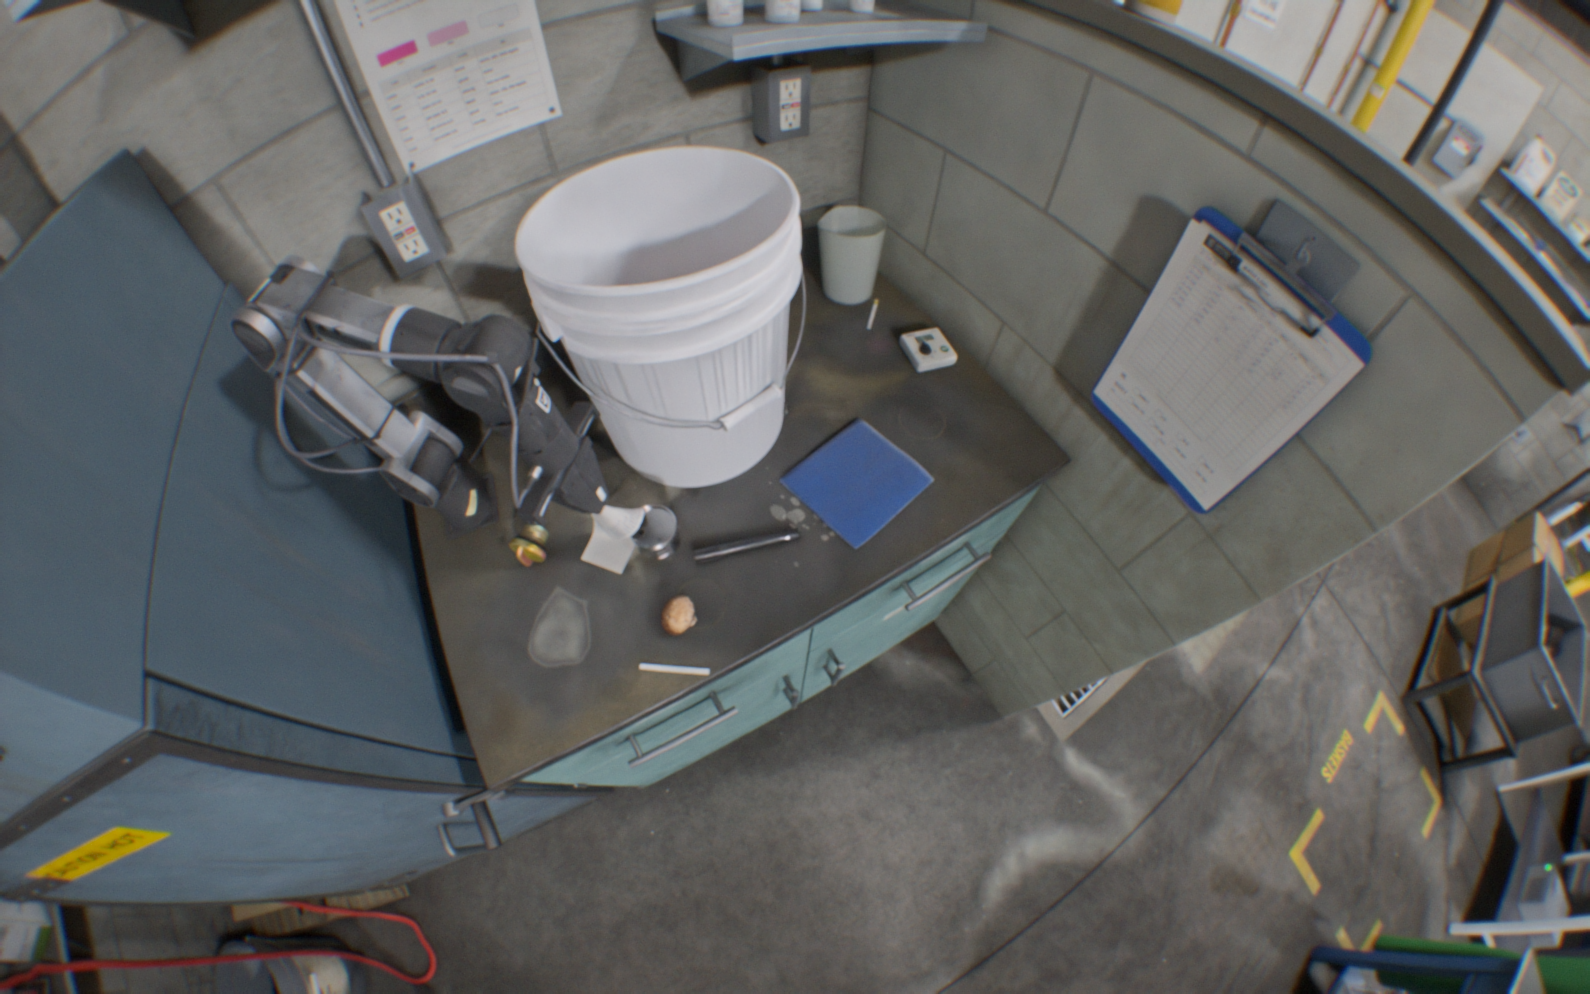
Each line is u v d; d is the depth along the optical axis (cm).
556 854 119.8
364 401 50.1
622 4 48.3
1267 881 103.8
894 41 46.4
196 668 24.9
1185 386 51.8
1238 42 97.0
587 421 56.3
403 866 81.9
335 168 44.4
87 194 18.8
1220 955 94.7
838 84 71.8
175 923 61.6
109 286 22.6
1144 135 42.5
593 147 62.4
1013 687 126.2
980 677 141.7
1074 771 130.0
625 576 67.1
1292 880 102.0
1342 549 40.4
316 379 44.0
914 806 127.9
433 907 107.9
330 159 43.2
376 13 34.1
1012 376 81.7
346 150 43.7
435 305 66.9
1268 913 98.2
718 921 112.5
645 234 66.9
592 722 57.5
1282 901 99.2
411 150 48.8
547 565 67.8
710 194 62.6
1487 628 100.4
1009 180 62.4
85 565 17.2
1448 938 69.2
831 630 79.8
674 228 67.3
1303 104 26.2
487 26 42.4
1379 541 163.3
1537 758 91.8
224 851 35.5
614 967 104.6
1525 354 17.2
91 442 19.7
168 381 30.1
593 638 62.8
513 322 42.3
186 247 34.7
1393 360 29.4
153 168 28.5
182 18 19.9
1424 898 82.7
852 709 142.1
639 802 128.5
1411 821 100.5
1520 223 98.5
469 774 59.5
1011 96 54.1
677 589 66.3
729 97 66.0
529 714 57.7
